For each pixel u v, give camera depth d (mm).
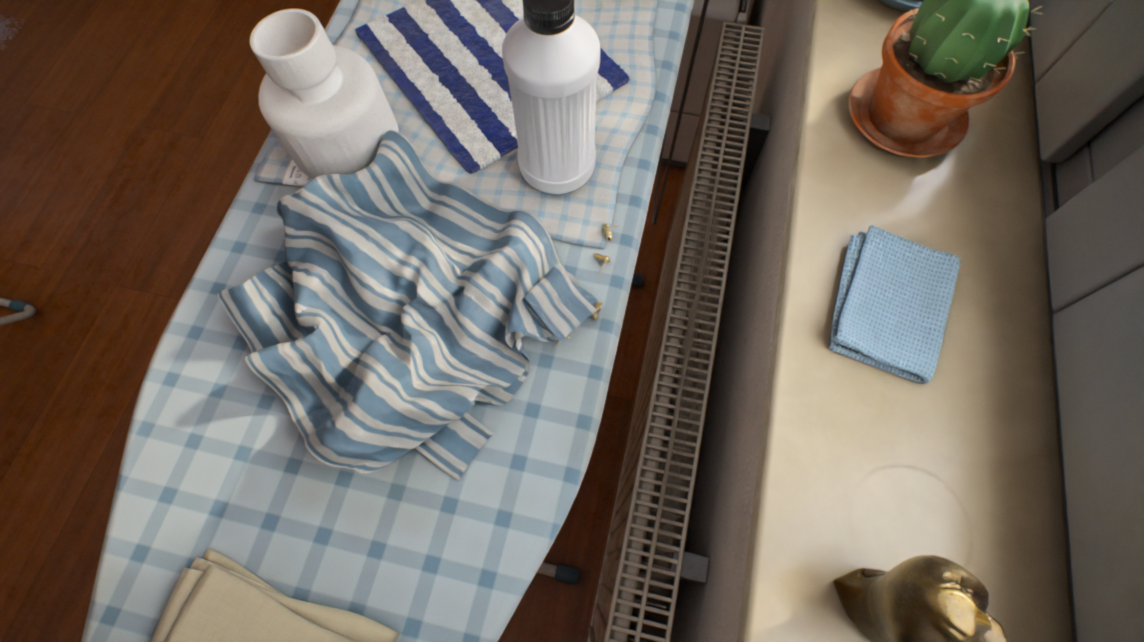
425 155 564
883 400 373
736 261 828
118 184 1623
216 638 400
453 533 435
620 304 506
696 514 715
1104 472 306
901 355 371
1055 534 342
